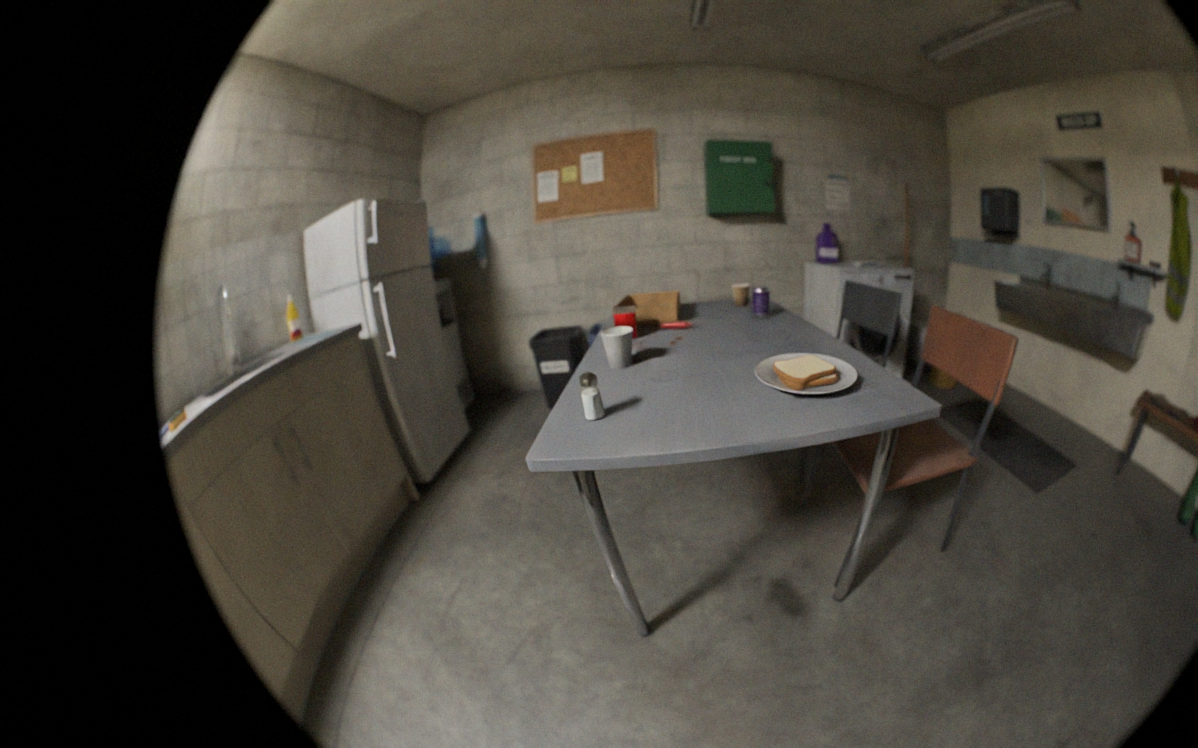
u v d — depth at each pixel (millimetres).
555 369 2051
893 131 2247
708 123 2067
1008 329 2083
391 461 1006
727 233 2335
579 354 2193
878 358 2128
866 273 1977
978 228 2251
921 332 2617
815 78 2038
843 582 795
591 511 565
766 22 1364
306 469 489
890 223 2492
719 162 2004
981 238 2241
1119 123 641
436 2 560
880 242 2530
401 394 1133
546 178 1985
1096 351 1258
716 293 2454
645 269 2322
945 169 2408
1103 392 1194
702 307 1503
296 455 454
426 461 1244
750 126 2114
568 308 2309
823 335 1033
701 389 699
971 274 2435
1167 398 658
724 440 518
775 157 2214
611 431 547
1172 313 590
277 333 596
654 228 2245
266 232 443
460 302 2133
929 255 2636
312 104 461
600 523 578
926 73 1652
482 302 2171
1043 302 1445
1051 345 1660
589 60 1651
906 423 556
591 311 2346
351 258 855
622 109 1938
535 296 2243
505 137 1834
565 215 2093
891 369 2231
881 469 655
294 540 316
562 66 1645
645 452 490
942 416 1809
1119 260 933
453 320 1977
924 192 2450
